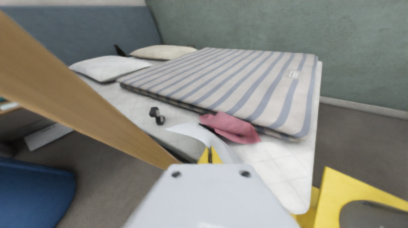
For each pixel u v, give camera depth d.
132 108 0.603
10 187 0.495
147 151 0.108
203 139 0.185
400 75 0.861
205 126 0.407
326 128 1.004
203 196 0.056
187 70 0.764
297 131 0.349
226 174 0.075
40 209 0.554
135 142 0.091
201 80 0.634
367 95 1.043
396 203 0.336
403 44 0.756
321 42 0.932
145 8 1.367
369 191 0.360
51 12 0.907
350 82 1.032
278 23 0.971
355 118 1.074
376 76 0.926
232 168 0.083
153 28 1.533
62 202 0.641
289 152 0.370
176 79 0.662
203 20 1.238
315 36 0.923
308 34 0.933
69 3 0.996
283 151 0.374
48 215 0.578
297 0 0.831
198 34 1.383
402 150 0.819
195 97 0.507
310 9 0.833
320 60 1.019
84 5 1.062
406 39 0.737
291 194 0.286
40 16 0.879
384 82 0.929
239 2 0.990
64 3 0.977
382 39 0.781
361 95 1.064
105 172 0.814
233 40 1.243
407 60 0.796
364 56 0.877
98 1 1.115
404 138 0.890
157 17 1.478
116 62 0.926
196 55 1.043
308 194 0.285
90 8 1.048
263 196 0.055
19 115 1.058
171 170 0.081
